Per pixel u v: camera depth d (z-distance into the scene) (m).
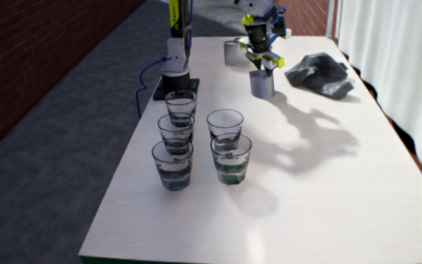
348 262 0.594
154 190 0.782
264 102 1.111
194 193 0.769
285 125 0.990
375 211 0.692
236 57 1.356
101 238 0.667
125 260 0.627
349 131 0.949
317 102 1.097
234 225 0.685
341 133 0.942
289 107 1.077
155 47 3.888
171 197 0.761
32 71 2.768
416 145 0.866
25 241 1.586
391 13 0.998
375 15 1.102
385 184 0.759
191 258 0.621
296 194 0.750
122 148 2.228
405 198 0.717
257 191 0.765
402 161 0.825
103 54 3.793
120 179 0.819
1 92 2.371
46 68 2.988
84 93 2.959
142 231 0.680
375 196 0.729
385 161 0.829
